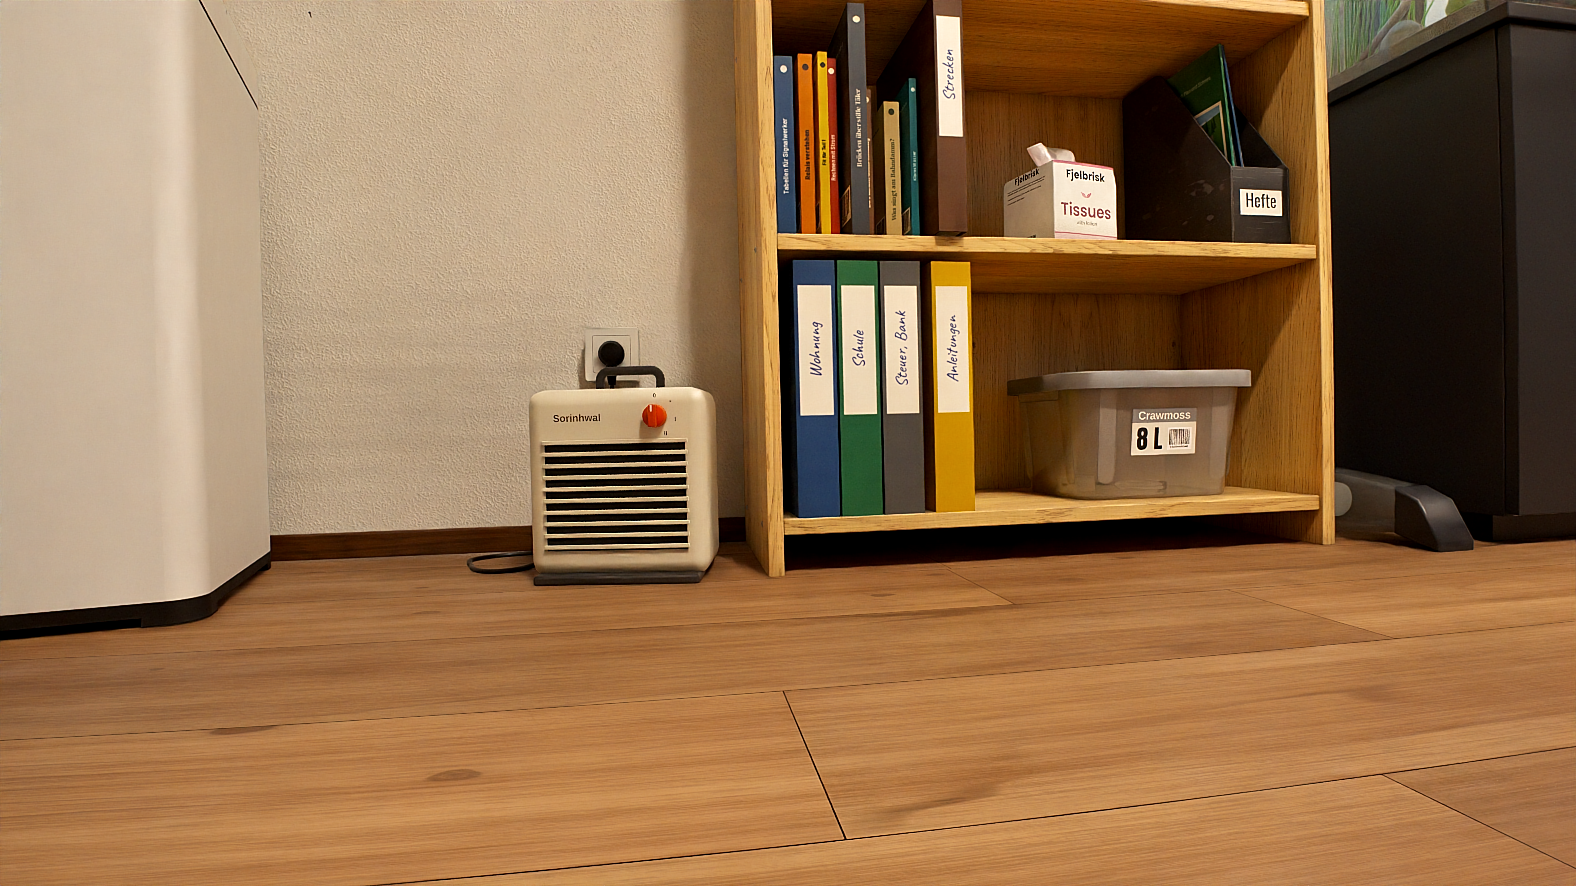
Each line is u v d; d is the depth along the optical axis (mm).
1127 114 1255
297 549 1103
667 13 1183
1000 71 1180
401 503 1135
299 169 1106
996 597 778
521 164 1154
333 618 748
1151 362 1308
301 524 1115
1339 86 1199
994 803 356
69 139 688
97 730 462
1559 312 968
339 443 1121
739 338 1208
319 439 1117
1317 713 450
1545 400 966
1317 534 1038
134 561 713
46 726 469
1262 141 1083
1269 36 1076
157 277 719
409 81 1127
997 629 658
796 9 991
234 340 889
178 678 564
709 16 1193
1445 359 1054
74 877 303
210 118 805
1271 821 331
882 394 940
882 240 934
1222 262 1041
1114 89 1251
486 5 1142
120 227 706
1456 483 1043
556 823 347
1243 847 311
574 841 331
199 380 753
